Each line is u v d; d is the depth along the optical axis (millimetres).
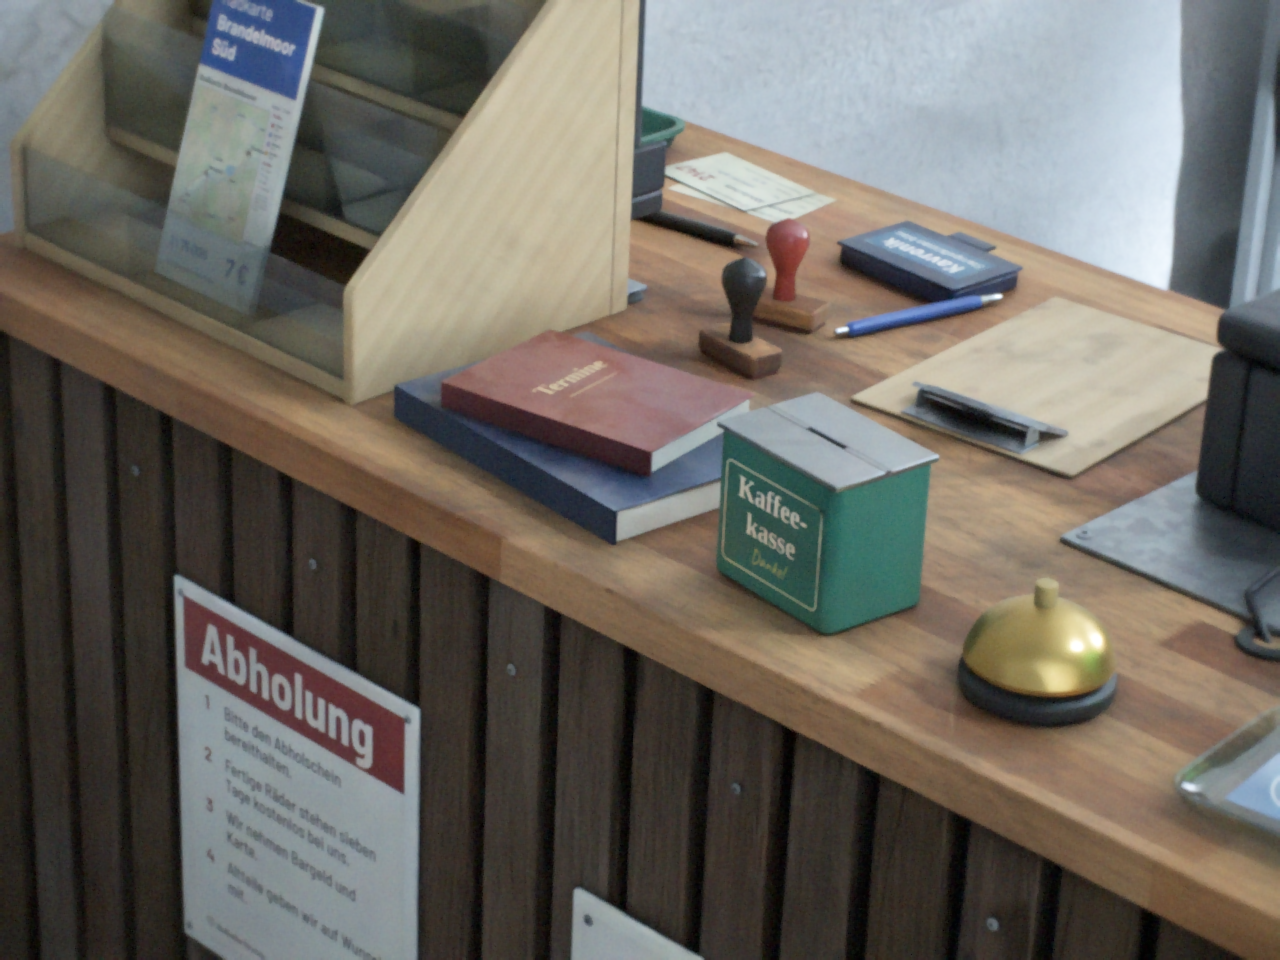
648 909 1810
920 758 1597
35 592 2196
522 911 1895
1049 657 1605
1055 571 1775
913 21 3031
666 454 1829
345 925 2028
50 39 2270
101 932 2267
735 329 2013
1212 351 2069
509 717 1849
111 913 2249
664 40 2756
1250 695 1653
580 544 1783
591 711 1794
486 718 1889
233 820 2087
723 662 1683
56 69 2290
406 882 1966
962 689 1637
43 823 2282
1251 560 1789
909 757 1602
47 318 2060
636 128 2088
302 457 1902
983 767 1574
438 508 1822
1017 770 1573
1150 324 2117
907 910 1653
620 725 1788
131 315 2061
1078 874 1557
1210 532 1820
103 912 2256
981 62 3131
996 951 1616
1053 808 1542
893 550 1698
